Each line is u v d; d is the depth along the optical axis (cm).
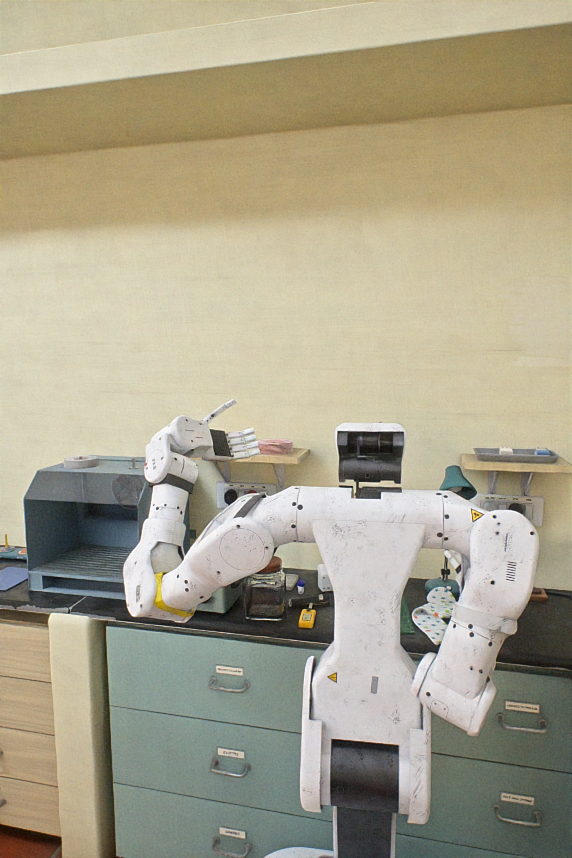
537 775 135.1
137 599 116.5
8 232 195.4
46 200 190.7
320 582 167.1
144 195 182.8
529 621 148.5
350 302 172.3
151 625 156.6
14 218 194.2
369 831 105.2
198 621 149.9
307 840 151.2
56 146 181.0
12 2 184.8
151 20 175.3
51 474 178.6
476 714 94.5
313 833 150.6
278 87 142.3
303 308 175.7
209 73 135.2
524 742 134.9
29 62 142.6
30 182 191.2
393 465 103.1
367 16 123.7
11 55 143.4
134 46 136.0
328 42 126.1
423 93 145.9
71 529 189.4
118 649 157.2
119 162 183.3
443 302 166.2
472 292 164.1
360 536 100.9
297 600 157.5
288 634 144.0
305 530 102.9
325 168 169.1
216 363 184.3
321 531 101.9
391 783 99.1
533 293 160.5
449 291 165.5
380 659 100.6
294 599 157.5
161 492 128.7
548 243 158.1
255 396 182.7
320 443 179.8
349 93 145.7
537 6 116.2
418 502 100.6
